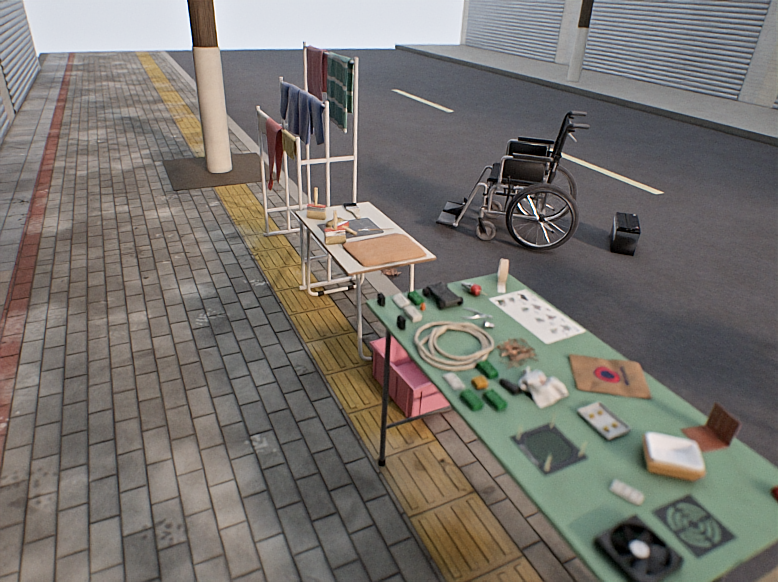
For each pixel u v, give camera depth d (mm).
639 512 1131
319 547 1836
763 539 1082
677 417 1394
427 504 2013
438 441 2296
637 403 1437
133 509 1930
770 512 1141
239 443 2232
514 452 1266
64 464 2091
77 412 2343
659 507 1141
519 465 1232
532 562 1818
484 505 2019
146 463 2118
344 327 3017
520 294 1927
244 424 2336
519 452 1267
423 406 2375
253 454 2183
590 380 1504
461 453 2238
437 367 1533
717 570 1019
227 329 2951
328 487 2056
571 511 1127
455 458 2213
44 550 1773
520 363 1571
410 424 2378
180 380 2562
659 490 1184
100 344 2781
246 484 2052
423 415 2131
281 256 3755
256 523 1906
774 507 1153
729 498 1171
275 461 2158
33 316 2979
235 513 1938
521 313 1814
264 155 5882
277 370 2662
